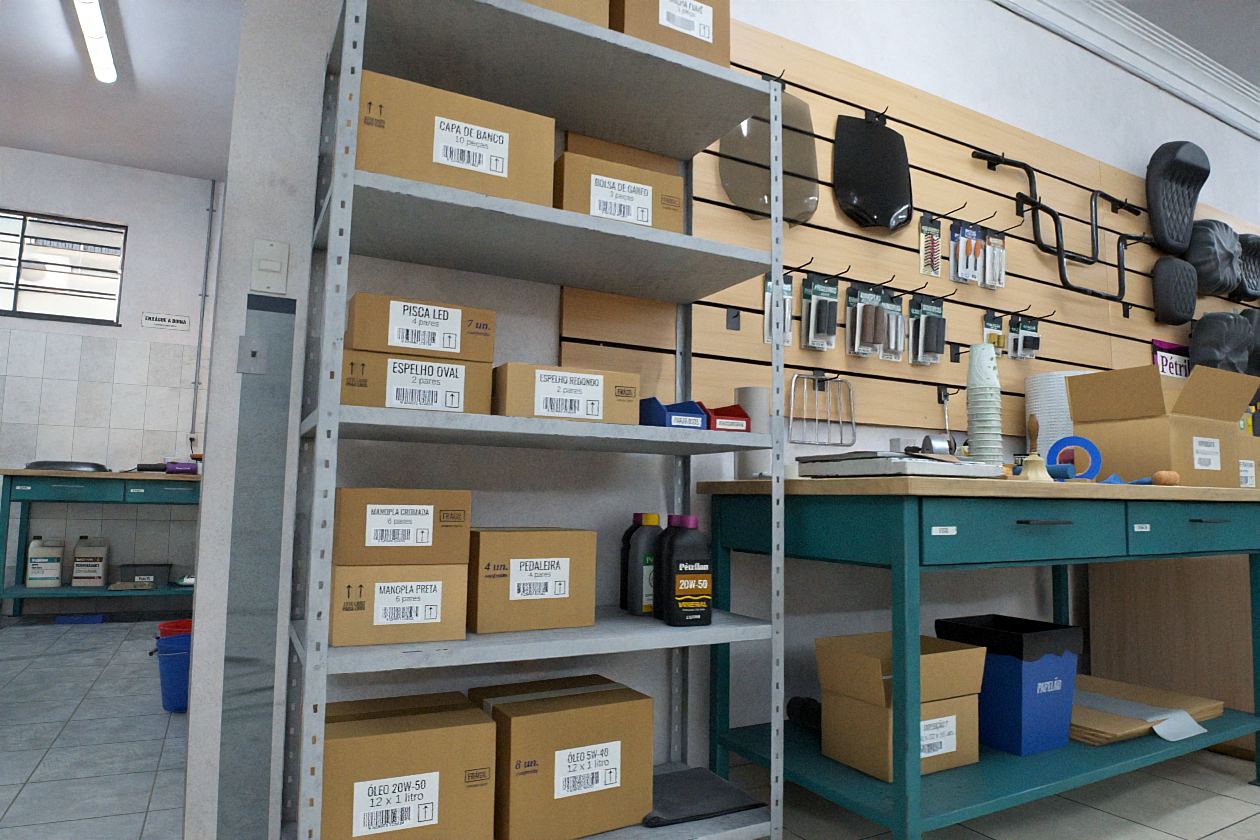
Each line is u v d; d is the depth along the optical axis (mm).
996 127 2867
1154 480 1989
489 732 1441
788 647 2235
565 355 1955
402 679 1725
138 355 5058
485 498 1851
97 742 2351
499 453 1877
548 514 1923
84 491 4392
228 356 1614
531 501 1905
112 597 4874
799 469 1852
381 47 1628
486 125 1520
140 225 5126
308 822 1211
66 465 4388
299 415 1671
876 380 2455
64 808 1847
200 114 4399
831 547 1673
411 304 1484
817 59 2457
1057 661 1888
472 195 1433
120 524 4930
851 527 1623
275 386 1653
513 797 1466
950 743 1749
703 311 2164
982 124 2828
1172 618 2543
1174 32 3426
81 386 4890
